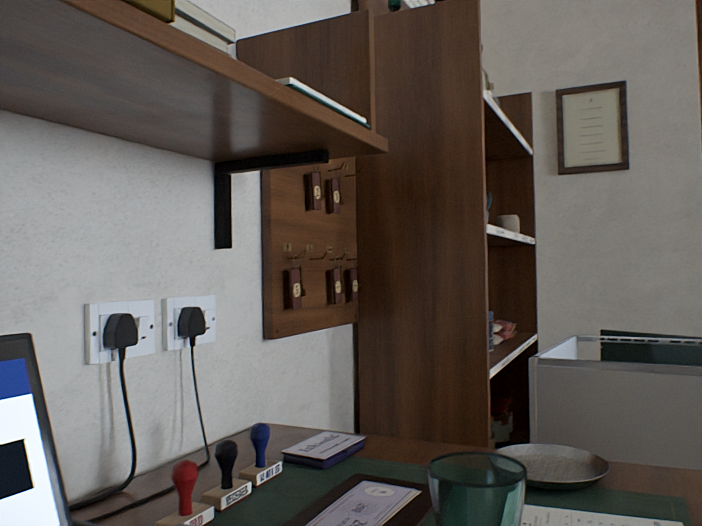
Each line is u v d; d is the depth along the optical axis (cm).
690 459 122.9
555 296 253.5
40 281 63.5
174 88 54.4
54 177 65.4
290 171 108.4
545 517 58.3
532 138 193.4
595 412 133.4
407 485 67.7
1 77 49.9
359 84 87.1
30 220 62.6
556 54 253.8
